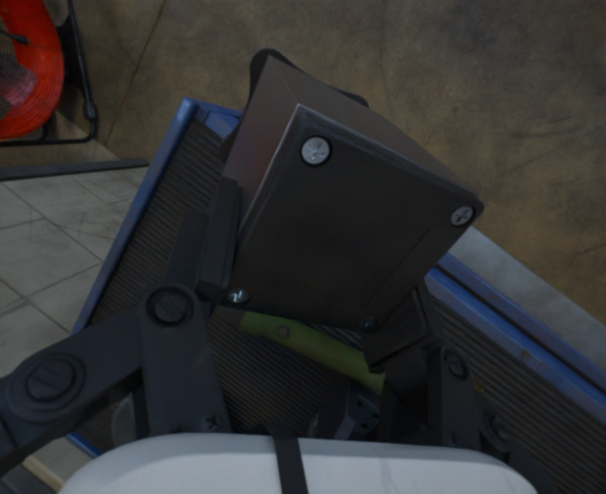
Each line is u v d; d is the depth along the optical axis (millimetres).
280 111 80
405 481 56
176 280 74
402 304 105
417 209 82
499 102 1057
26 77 1182
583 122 1024
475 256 307
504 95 1049
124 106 1332
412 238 89
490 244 302
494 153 1101
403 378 99
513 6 981
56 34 1186
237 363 325
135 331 63
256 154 91
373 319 109
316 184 73
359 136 74
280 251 83
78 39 1251
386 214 82
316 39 1119
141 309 61
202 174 278
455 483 60
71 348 56
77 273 732
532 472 90
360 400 292
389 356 105
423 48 1061
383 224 84
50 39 1200
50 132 1439
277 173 70
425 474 59
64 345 56
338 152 69
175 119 261
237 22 1156
